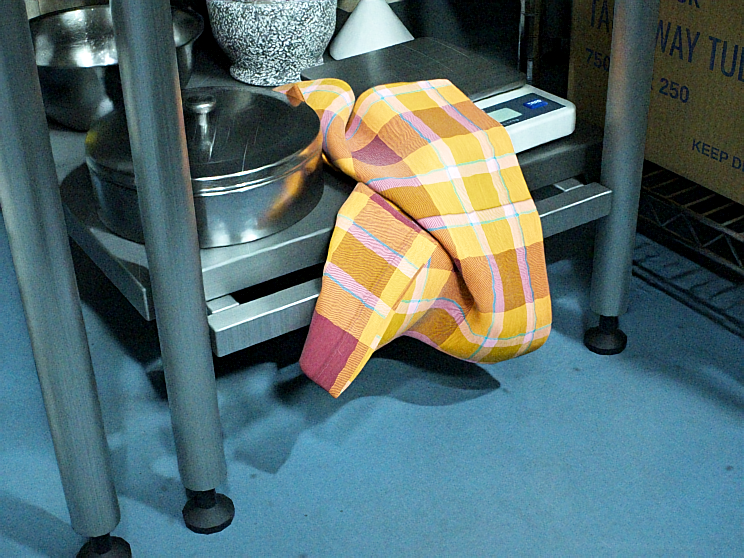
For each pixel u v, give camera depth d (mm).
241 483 965
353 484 960
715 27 1042
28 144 686
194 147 889
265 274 890
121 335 1171
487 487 952
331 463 985
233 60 1181
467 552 887
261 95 984
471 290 932
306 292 881
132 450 1008
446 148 953
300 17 1133
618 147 1004
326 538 905
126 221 887
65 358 766
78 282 1267
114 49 1190
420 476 967
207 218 867
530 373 1093
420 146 958
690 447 990
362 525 917
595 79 1204
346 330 872
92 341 1162
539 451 991
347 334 872
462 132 972
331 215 925
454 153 954
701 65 1071
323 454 996
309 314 881
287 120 933
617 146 1004
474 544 894
